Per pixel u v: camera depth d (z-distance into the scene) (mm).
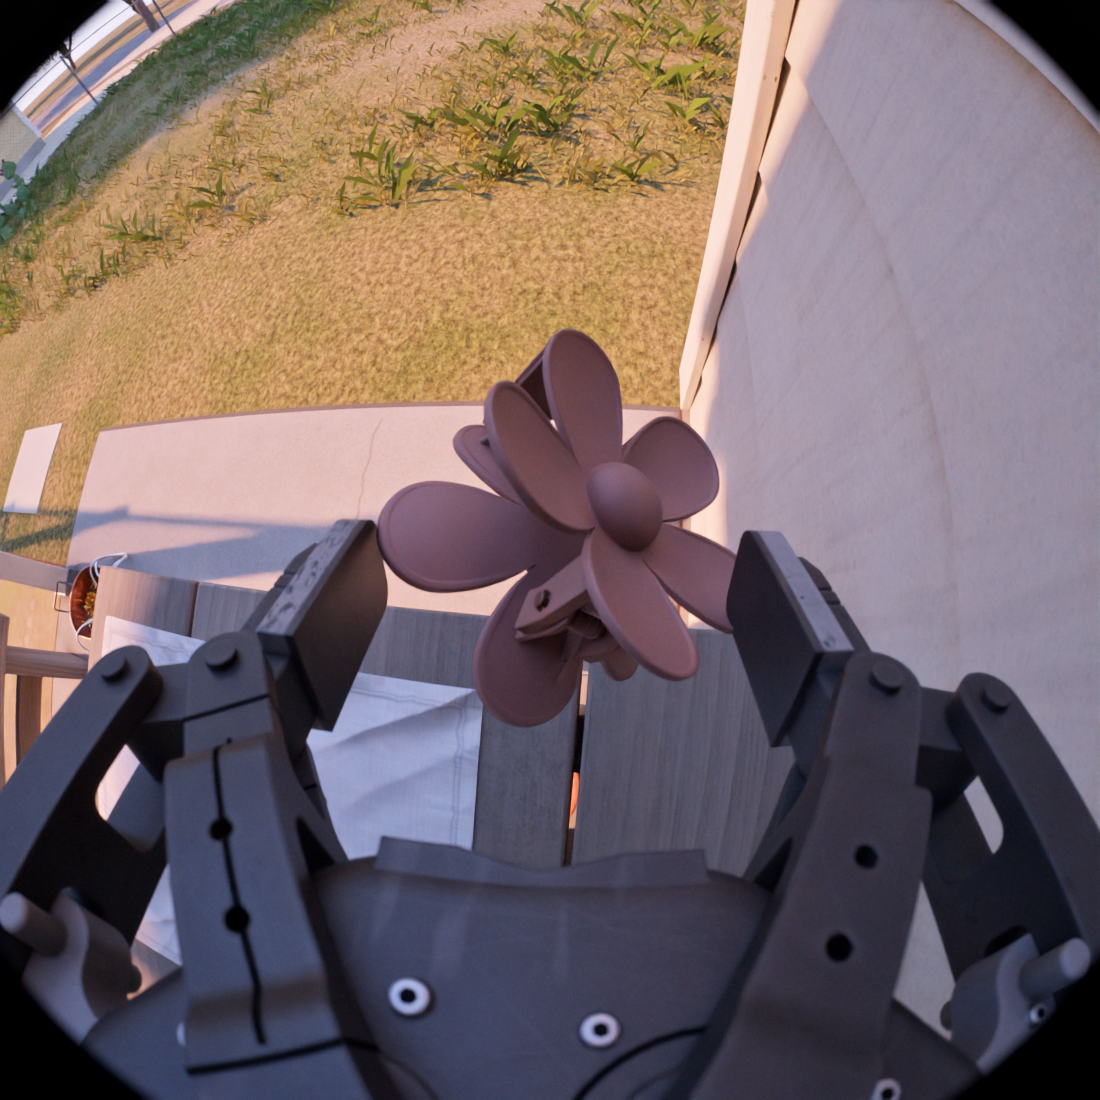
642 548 101
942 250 164
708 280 668
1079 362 97
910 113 154
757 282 493
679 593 99
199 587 292
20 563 1009
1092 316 86
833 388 314
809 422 377
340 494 1206
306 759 66
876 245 235
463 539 100
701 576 110
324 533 1185
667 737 244
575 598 84
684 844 228
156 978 218
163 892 238
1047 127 76
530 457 86
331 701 76
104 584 304
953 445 175
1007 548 140
